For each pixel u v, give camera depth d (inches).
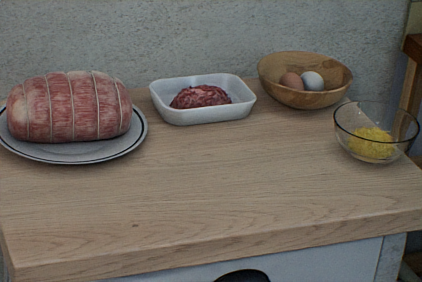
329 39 71.04
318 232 52.64
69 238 49.67
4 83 64.64
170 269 51.83
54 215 51.42
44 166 55.71
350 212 53.31
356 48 72.26
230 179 55.64
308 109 63.20
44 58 64.59
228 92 64.92
